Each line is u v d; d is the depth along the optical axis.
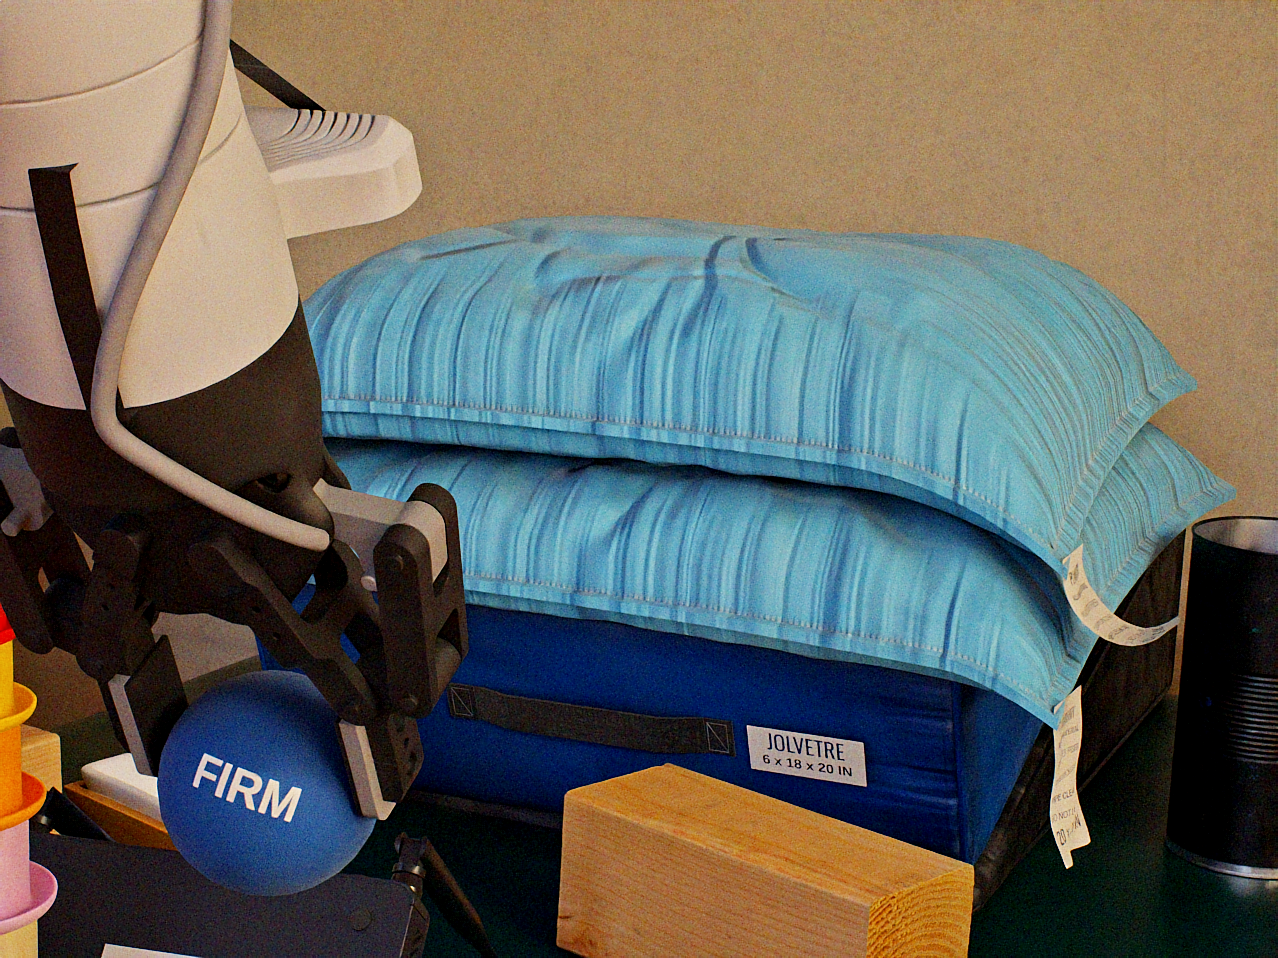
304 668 0.622
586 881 1.273
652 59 2.228
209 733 0.649
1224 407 2.009
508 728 1.435
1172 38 1.981
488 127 2.331
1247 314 1.987
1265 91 1.949
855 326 1.313
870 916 1.144
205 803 0.644
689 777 1.313
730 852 1.202
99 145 0.517
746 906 1.196
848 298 1.330
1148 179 2.010
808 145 2.162
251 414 0.567
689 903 1.223
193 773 0.646
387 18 2.370
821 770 1.362
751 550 1.306
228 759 0.643
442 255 1.434
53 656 2.744
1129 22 1.996
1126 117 2.011
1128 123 2.011
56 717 2.758
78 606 0.658
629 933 1.254
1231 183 1.976
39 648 0.657
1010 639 1.246
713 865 1.209
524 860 1.426
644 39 2.229
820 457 1.292
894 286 1.344
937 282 1.364
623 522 1.343
